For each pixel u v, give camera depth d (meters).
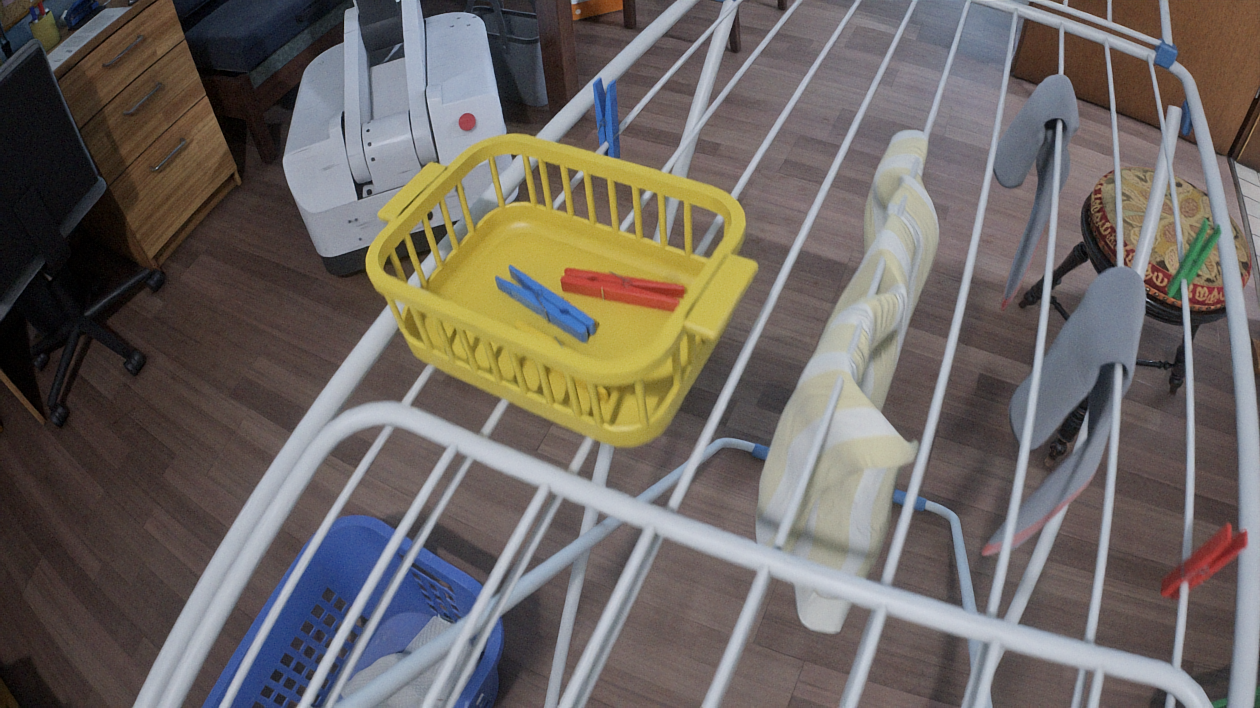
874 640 0.298
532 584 0.648
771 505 0.521
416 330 0.405
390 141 1.410
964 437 1.444
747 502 1.343
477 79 1.507
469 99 1.461
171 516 1.217
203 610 0.296
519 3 2.534
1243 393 0.409
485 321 0.326
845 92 2.176
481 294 0.426
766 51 2.312
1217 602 1.217
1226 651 1.152
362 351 0.399
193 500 1.247
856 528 0.476
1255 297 1.749
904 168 0.527
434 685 0.274
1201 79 2.010
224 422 1.370
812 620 0.598
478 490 1.327
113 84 1.257
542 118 2.042
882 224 0.592
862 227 1.799
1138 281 0.453
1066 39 2.133
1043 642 0.296
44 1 1.216
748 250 1.731
